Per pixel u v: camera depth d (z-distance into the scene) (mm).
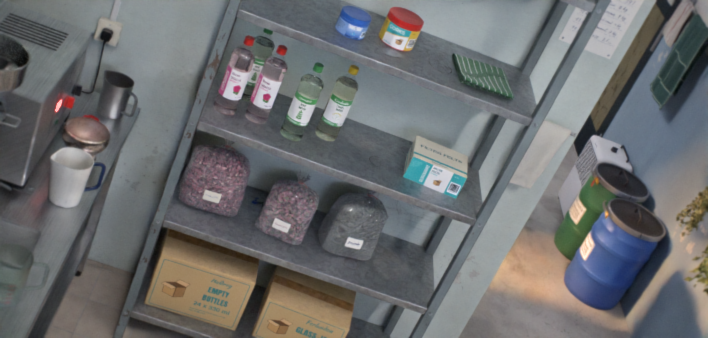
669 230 5015
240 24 3447
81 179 2891
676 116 5383
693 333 4127
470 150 3656
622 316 5153
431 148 3441
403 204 3790
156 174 3778
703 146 4977
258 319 3699
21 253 2705
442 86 3088
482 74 3257
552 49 3436
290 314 3668
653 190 5341
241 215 3587
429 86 3091
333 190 3774
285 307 3655
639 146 5705
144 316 3621
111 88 3352
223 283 3608
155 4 3425
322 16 3186
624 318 5144
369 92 3556
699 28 5270
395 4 3381
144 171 3774
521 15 3378
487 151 3600
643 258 4958
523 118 3131
